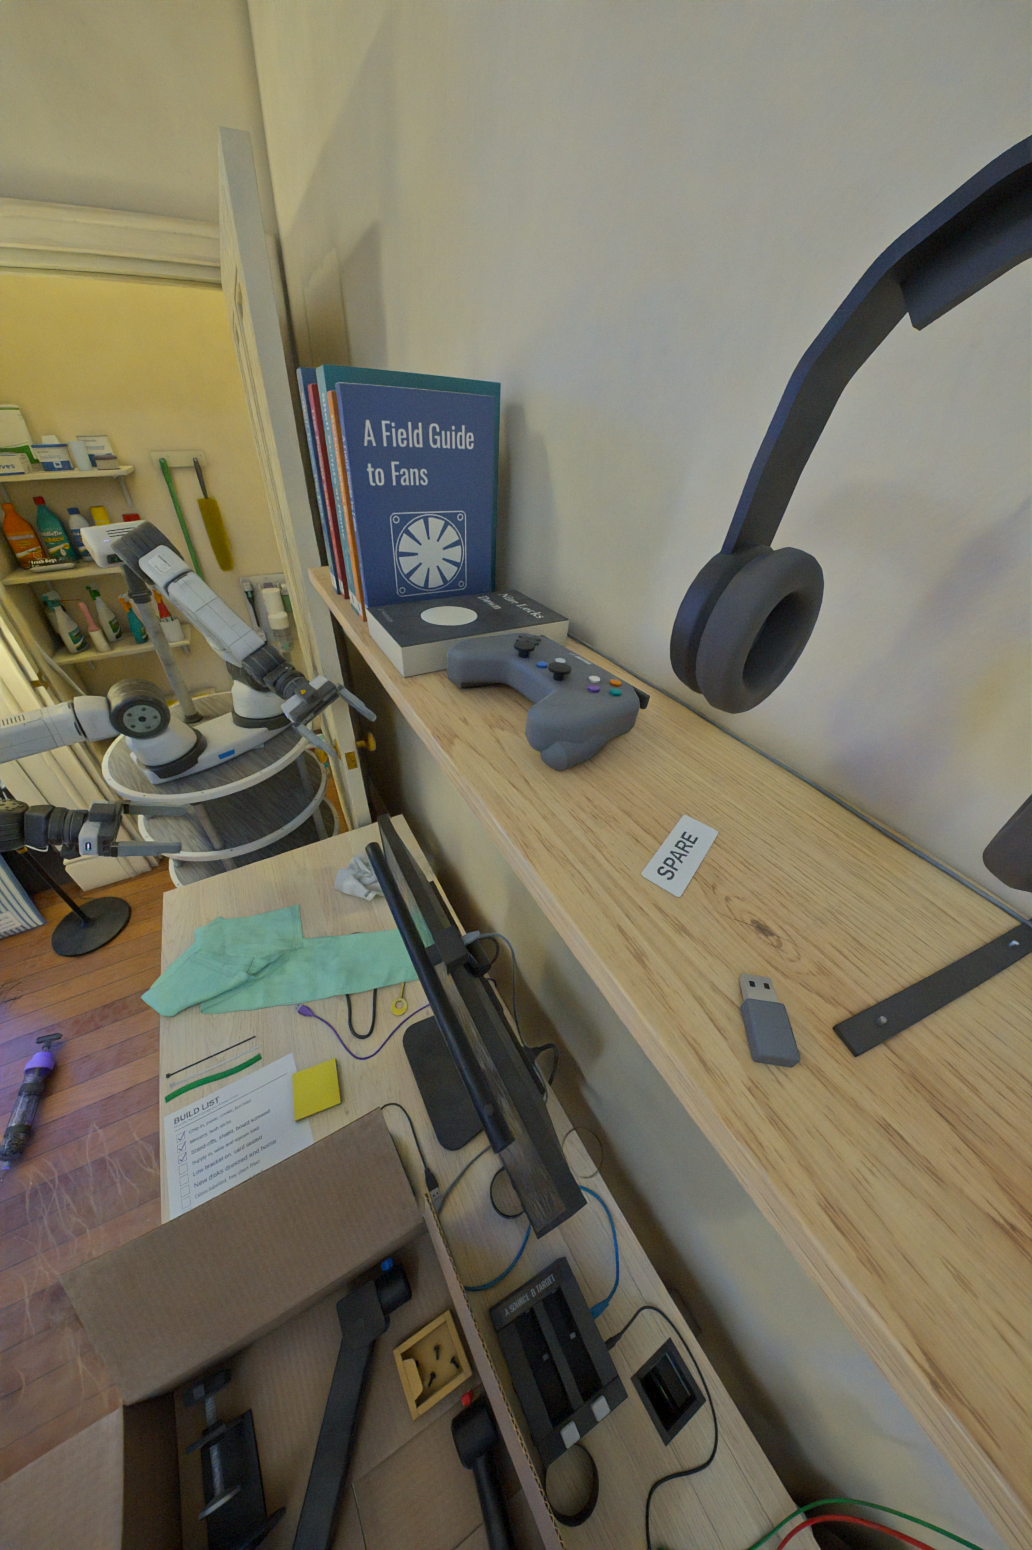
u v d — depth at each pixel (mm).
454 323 520
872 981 181
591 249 327
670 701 376
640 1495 413
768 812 267
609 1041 689
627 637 420
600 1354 473
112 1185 1091
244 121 960
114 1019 1434
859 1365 379
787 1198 124
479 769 287
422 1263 570
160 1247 419
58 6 738
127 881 1885
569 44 281
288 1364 482
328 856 1162
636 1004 172
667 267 281
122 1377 388
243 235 564
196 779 1142
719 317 264
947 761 229
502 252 412
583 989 722
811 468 247
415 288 576
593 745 285
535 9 292
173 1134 671
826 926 203
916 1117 140
